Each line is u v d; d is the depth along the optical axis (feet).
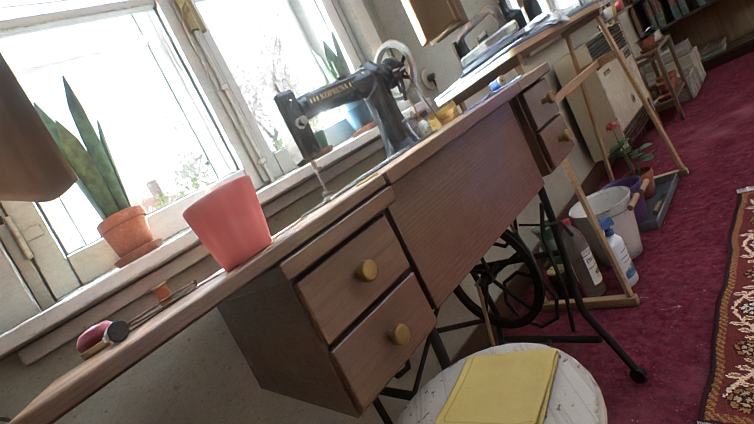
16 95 2.262
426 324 2.036
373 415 3.896
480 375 1.914
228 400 3.172
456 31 6.125
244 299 2.233
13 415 2.452
